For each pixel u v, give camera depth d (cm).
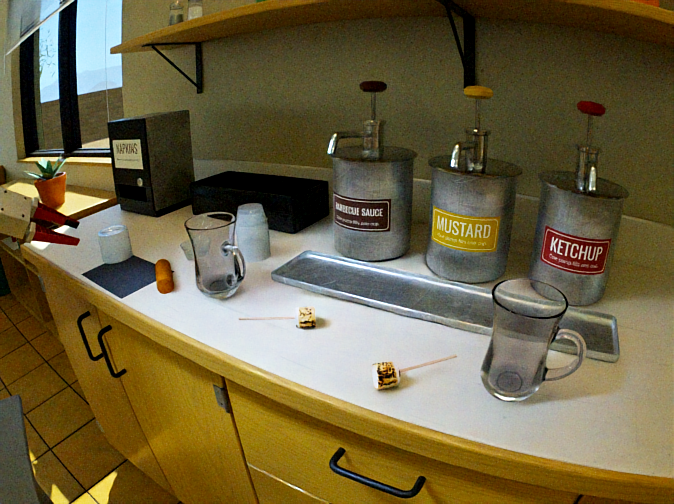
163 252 82.6
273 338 55.4
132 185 103.8
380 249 75.8
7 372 162.6
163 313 60.6
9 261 226.6
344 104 96.6
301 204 90.4
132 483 118.6
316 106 100.3
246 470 69.3
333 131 100.7
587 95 68.8
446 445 38.2
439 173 65.4
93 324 81.4
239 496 77.1
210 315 60.5
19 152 224.3
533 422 39.0
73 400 154.0
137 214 107.7
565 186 55.0
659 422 34.6
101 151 173.1
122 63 131.3
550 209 58.8
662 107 60.6
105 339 80.6
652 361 45.0
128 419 94.7
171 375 68.4
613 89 65.3
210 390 62.9
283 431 57.0
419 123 89.5
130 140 97.8
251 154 115.8
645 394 39.5
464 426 39.7
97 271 74.0
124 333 72.9
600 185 55.9
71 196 158.5
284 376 48.3
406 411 42.4
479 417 40.7
